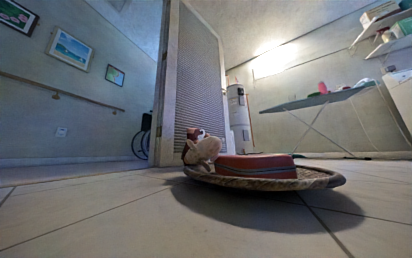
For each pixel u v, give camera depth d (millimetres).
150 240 112
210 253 96
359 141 1409
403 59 1338
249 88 2374
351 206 174
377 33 1430
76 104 1295
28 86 1033
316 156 1595
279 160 268
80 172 588
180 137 841
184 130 884
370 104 1415
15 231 129
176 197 223
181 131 879
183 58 1036
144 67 2215
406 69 1219
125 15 1673
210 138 419
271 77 2161
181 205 188
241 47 2210
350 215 150
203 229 127
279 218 146
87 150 1324
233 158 294
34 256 96
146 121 1810
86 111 1364
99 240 113
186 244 106
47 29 1180
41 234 123
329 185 161
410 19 1235
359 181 317
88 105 1388
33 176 492
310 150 1651
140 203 198
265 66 2268
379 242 105
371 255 92
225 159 343
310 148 1655
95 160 1367
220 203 193
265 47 2219
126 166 863
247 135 1780
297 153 1722
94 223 142
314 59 1756
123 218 152
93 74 1475
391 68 1352
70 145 1211
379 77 1415
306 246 102
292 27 1872
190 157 420
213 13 1667
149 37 1992
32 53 1077
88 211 173
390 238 109
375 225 129
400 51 1361
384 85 1381
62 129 1149
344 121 1513
